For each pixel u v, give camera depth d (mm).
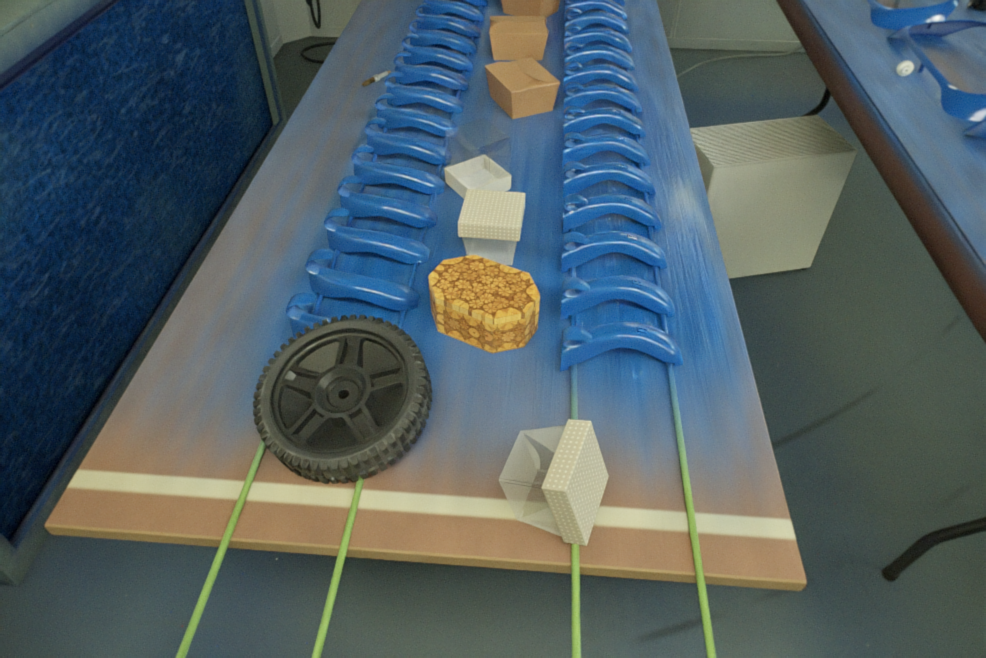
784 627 1418
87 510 756
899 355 1972
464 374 899
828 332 2039
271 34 3425
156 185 2024
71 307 1680
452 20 1664
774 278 2216
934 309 2111
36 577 1495
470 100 1456
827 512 1609
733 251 2119
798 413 1820
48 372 1612
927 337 2024
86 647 1389
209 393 876
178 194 2150
